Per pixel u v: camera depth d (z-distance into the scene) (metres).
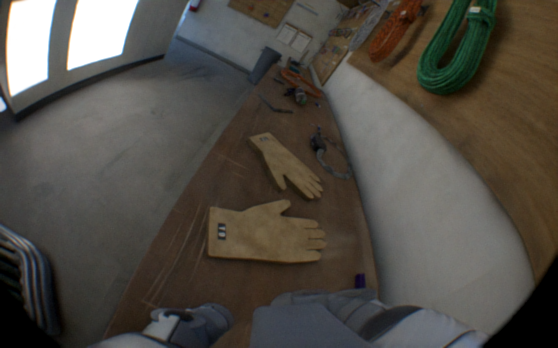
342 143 0.861
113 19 1.069
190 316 0.051
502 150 0.198
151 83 1.732
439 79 0.390
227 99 2.262
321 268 0.292
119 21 1.148
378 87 0.863
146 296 0.134
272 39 3.035
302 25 2.867
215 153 0.425
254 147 0.504
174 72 2.142
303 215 0.396
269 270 0.253
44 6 0.407
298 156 0.588
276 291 0.223
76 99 1.027
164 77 1.943
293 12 2.784
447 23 0.393
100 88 1.270
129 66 1.682
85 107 1.042
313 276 0.270
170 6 1.667
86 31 0.876
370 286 0.279
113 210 0.708
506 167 0.174
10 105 0.463
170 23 1.891
